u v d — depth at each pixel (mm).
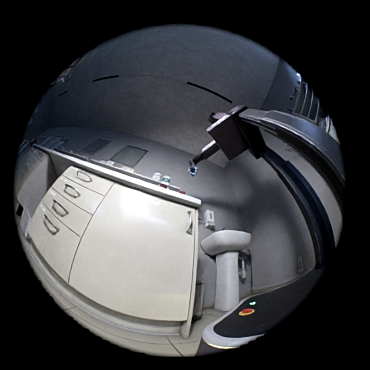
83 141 1622
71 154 1033
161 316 196
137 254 380
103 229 387
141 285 288
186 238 518
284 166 413
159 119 2175
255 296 199
